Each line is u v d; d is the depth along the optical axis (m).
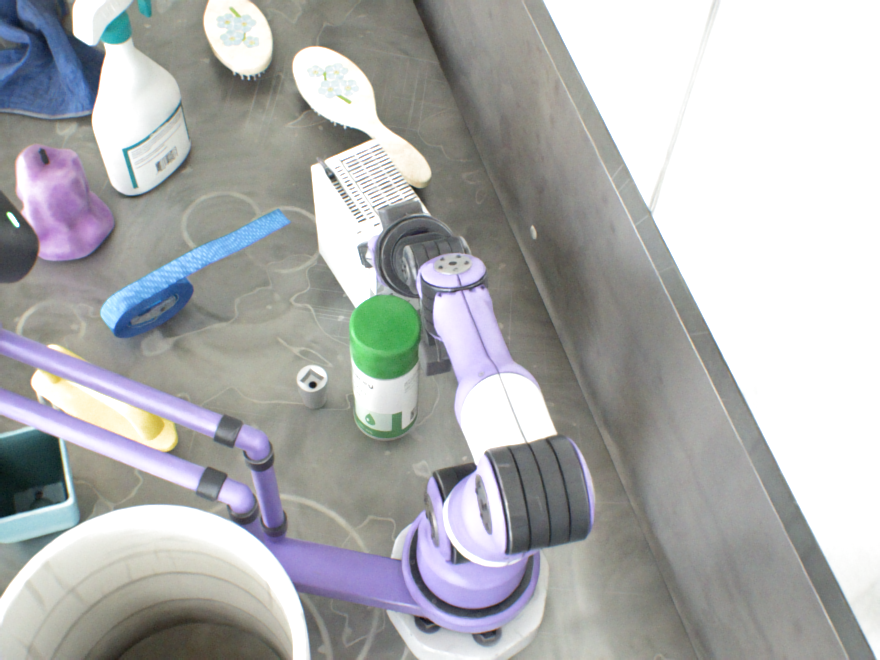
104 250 1.313
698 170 0.866
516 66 1.213
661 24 0.863
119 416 1.174
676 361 1.002
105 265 1.303
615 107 0.987
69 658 0.969
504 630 1.067
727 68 0.784
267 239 1.326
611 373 1.175
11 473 1.150
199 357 1.250
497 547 0.715
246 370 1.244
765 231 0.792
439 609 1.019
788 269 0.775
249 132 1.400
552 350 1.265
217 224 1.334
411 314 1.078
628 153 0.986
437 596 1.021
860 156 0.662
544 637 1.113
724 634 1.060
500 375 0.763
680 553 1.116
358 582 1.041
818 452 0.800
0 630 0.831
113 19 1.161
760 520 0.920
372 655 1.100
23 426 1.205
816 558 0.840
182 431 1.207
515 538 0.695
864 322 0.703
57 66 1.400
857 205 0.678
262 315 1.277
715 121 0.820
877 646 0.791
